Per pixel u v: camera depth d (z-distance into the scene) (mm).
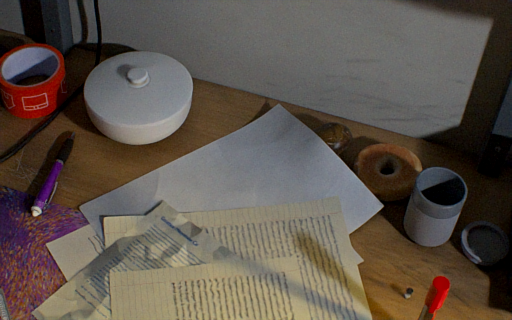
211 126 1007
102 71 963
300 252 878
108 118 914
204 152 975
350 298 841
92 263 851
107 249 864
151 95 933
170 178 944
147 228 886
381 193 916
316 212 917
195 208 914
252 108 1034
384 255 883
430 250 891
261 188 940
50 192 907
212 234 888
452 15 870
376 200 916
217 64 1045
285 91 1039
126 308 814
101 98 930
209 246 875
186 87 953
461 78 928
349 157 983
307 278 855
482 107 947
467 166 984
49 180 912
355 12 913
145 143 943
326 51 969
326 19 934
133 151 971
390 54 939
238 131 1003
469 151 1005
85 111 1015
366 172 932
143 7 1015
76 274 840
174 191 930
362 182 928
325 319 822
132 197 920
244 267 859
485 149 947
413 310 835
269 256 872
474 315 832
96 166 951
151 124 914
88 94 938
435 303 717
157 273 846
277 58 1003
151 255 862
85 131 990
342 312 828
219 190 935
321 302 836
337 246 886
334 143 942
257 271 856
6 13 1105
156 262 856
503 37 866
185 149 978
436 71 933
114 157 963
